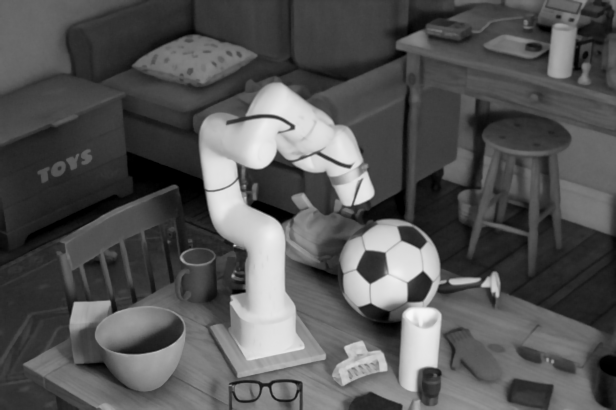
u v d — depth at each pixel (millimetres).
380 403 2234
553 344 2390
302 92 4224
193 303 2621
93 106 4503
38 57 4756
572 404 2219
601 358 2199
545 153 3832
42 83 4741
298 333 2461
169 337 2388
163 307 2615
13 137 4292
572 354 2356
